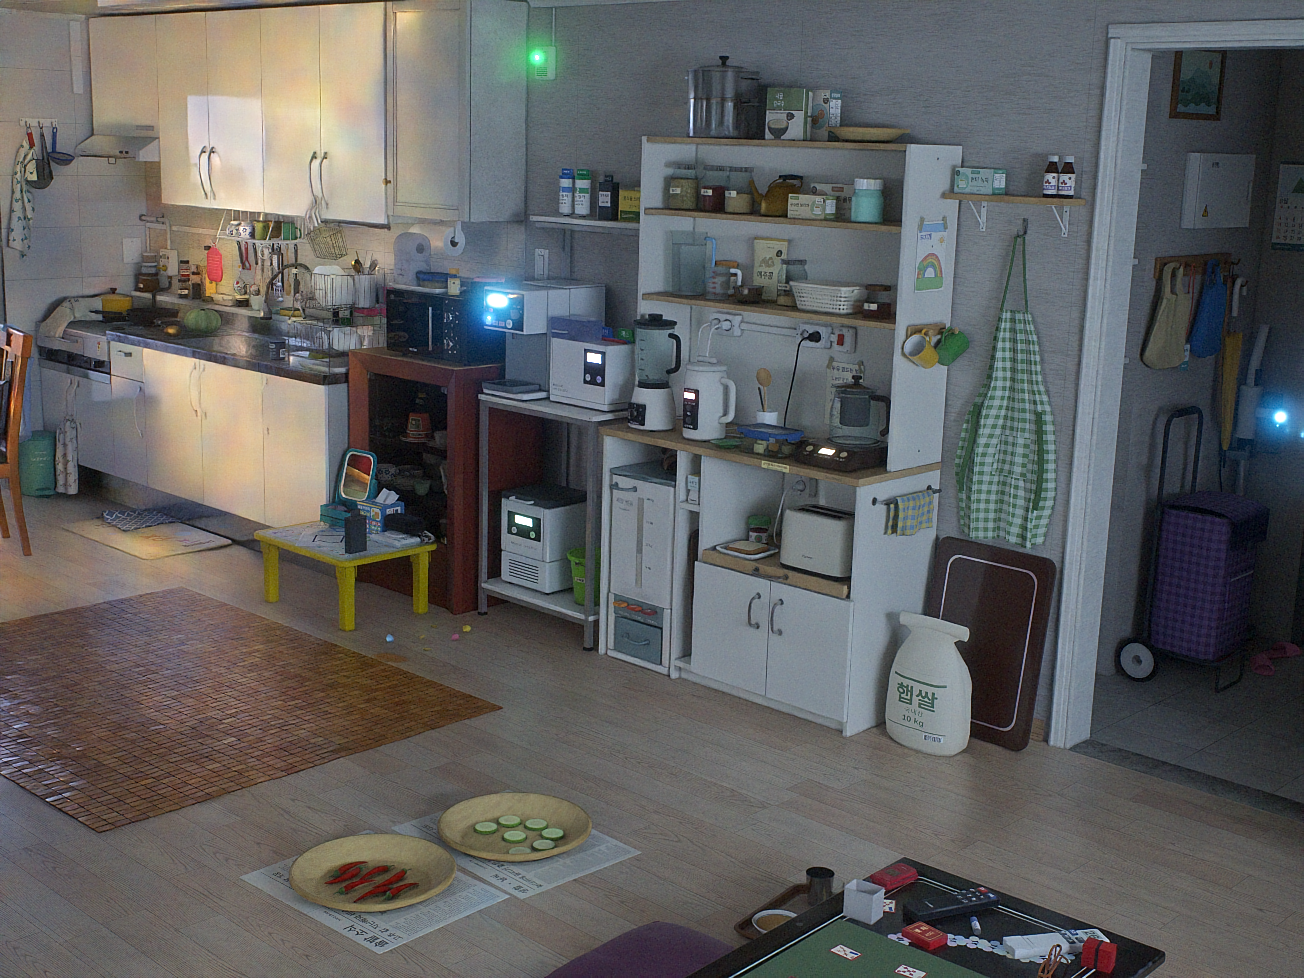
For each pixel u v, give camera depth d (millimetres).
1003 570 5008
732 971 3009
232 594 6391
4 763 4639
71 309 7874
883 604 5072
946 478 5186
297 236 7461
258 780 4571
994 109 4889
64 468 7924
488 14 6087
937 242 4951
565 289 5932
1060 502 4912
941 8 4969
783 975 2982
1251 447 6003
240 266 7705
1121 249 4717
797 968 3009
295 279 7413
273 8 6857
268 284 7195
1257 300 6060
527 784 4613
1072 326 4806
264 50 6942
